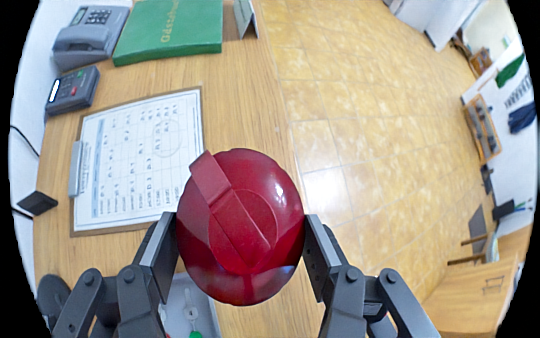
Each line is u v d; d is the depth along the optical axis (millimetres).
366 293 66
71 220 229
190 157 332
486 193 1834
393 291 60
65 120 283
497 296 439
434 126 1834
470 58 3918
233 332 254
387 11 2658
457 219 1464
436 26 2647
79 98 278
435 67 2499
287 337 268
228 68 421
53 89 258
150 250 68
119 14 389
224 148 357
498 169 1771
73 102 276
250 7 413
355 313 54
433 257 1240
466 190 1671
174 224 93
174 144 332
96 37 308
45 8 185
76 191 241
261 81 428
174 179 312
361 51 1879
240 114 388
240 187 93
